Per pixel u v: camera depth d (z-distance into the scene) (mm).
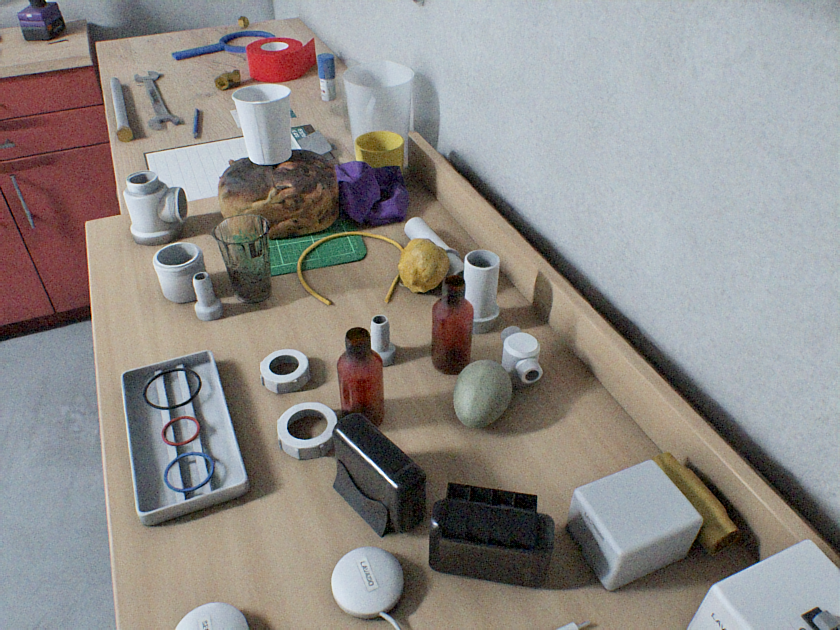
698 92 607
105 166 1912
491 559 533
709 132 607
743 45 549
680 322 711
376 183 1009
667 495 556
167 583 559
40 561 1546
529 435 684
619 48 690
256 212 920
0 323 2068
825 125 499
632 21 662
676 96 634
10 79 1686
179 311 838
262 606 544
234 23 2147
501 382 669
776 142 544
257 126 887
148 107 1390
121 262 920
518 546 513
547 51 811
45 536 1597
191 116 1353
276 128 897
